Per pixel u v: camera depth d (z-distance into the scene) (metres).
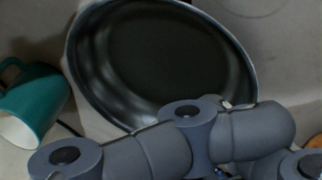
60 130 0.532
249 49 0.328
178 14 0.321
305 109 0.358
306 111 0.359
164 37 0.345
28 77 0.413
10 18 0.401
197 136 0.084
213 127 0.086
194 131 0.084
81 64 0.377
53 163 0.071
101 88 0.406
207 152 0.087
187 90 0.387
